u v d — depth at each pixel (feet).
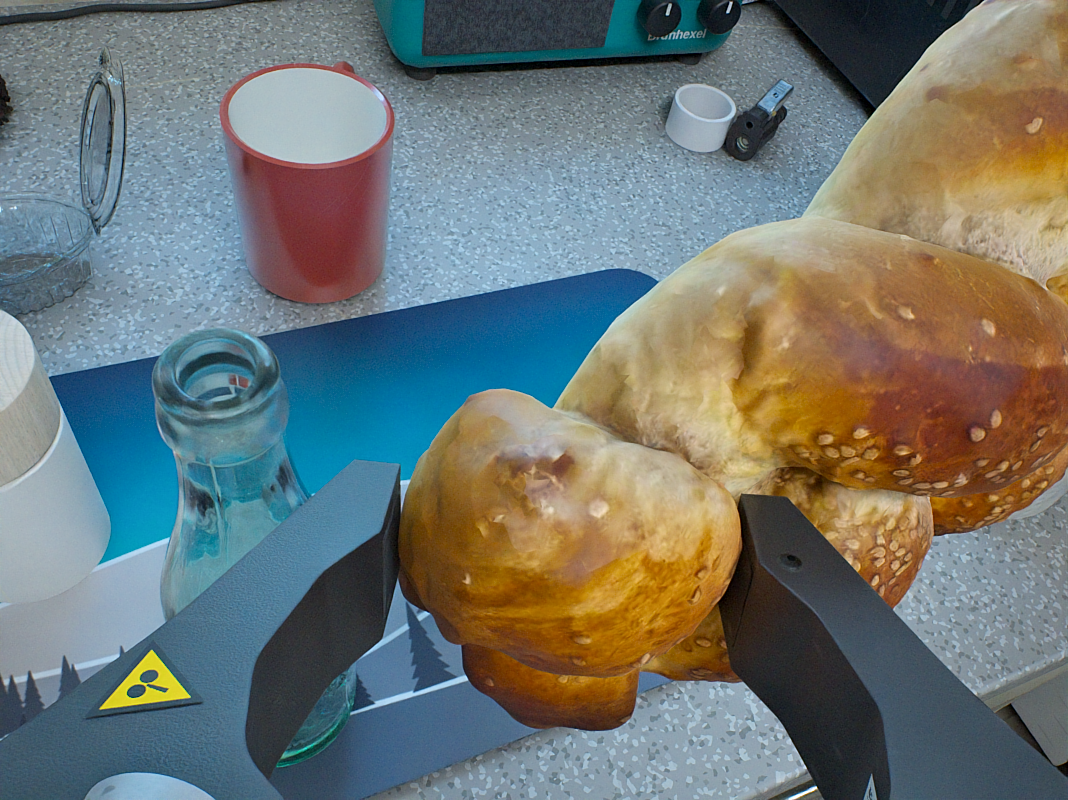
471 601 0.487
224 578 0.452
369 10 2.179
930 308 0.483
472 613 0.492
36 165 1.698
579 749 1.212
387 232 1.617
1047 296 0.526
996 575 1.485
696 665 0.653
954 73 0.536
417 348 1.561
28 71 1.853
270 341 1.520
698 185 1.975
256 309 1.575
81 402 1.393
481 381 1.540
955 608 1.435
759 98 2.216
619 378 0.520
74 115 1.796
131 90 1.868
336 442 1.422
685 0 2.046
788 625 0.486
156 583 1.242
